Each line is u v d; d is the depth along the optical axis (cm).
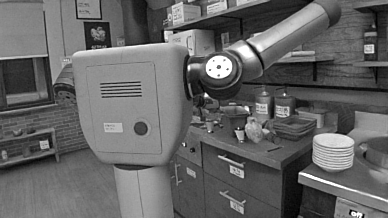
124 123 53.0
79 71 53.7
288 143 109.0
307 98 147.1
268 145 108.6
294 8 141.6
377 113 114.4
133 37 57.8
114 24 368.3
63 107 330.4
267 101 151.0
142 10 59.8
